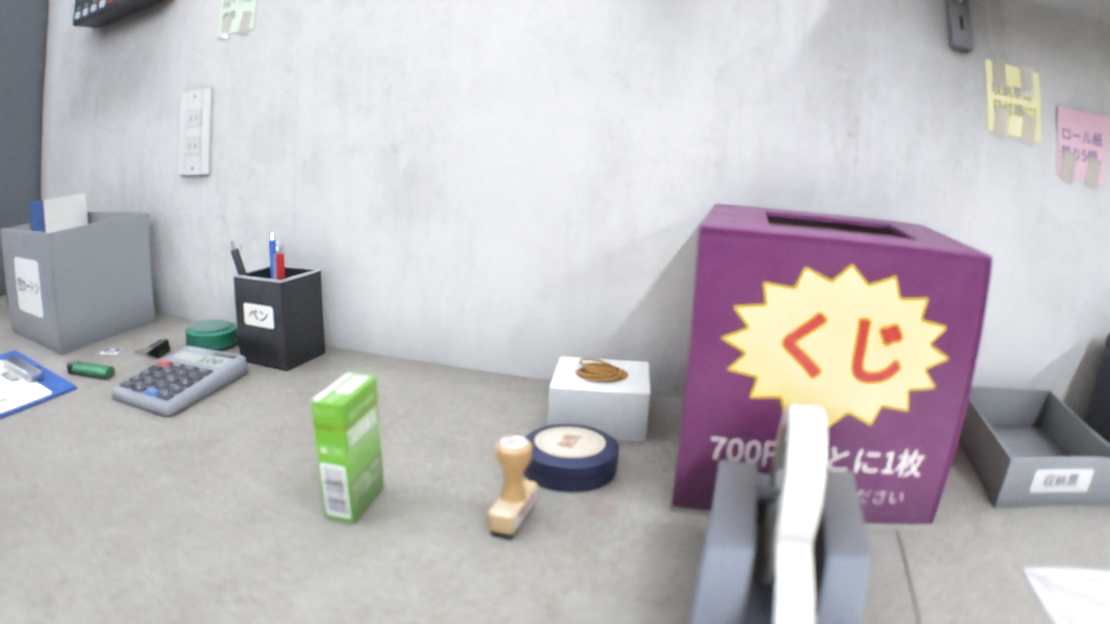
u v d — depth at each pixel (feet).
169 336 2.477
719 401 1.351
